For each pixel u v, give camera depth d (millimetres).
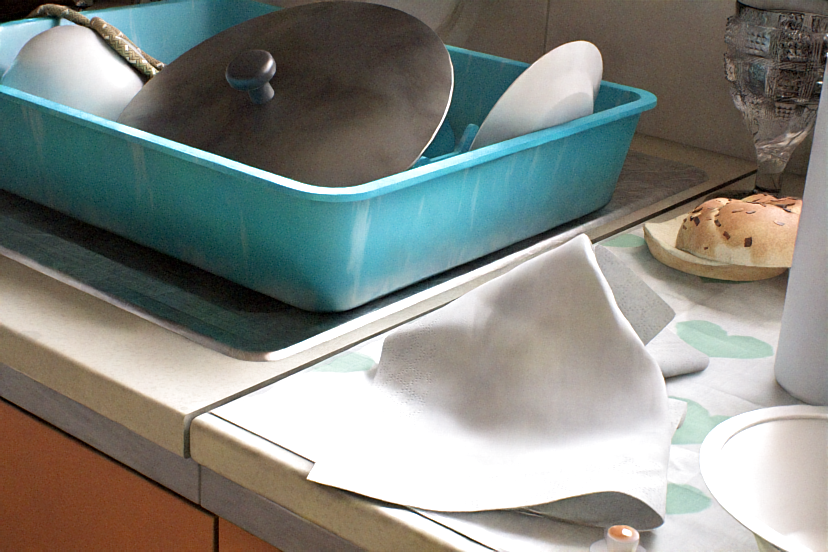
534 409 633
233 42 933
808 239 666
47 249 821
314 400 661
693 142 1131
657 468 578
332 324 739
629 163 1065
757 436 552
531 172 845
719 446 531
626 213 955
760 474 543
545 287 657
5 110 866
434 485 590
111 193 826
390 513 572
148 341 714
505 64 1008
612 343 643
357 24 908
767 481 544
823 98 650
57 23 1062
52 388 707
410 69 859
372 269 752
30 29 1044
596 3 1157
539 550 550
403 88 846
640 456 583
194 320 733
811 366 676
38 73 953
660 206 976
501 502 569
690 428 656
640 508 578
